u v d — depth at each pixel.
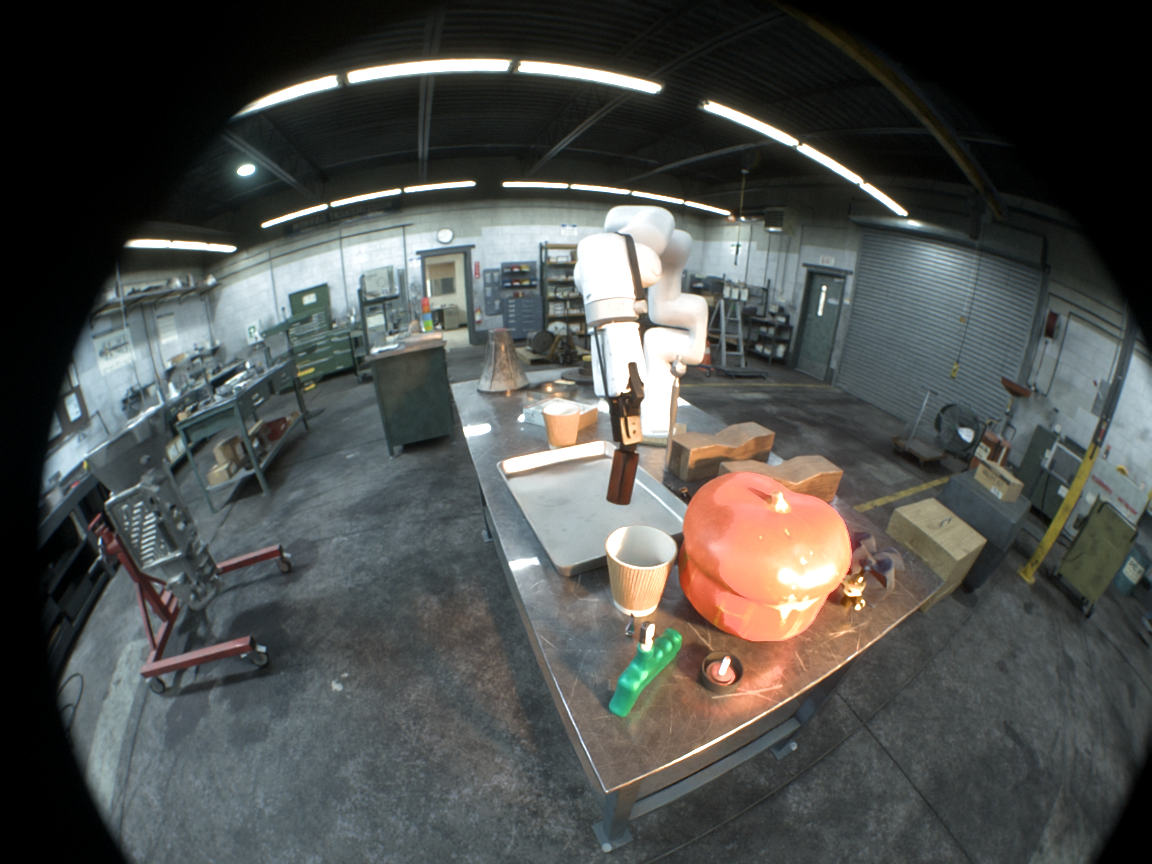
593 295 0.466
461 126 3.274
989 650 1.522
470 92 2.327
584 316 7.835
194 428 1.870
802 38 1.028
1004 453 2.668
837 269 4.975
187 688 1.119
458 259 8.967
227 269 3.692
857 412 4.799
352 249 4.892
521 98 2.689
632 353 0.488
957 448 3.852
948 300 3.472
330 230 4.428
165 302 2.550
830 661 0.533
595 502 0.846
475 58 1.106
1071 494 1.529
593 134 4.125
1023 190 1.523
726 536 0.465
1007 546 1.633
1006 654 1.485
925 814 0.948
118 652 1.096
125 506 0.778
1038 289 2.134
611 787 0.394
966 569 1.773
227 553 1.914
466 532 2.173
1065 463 1.697
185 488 2.703
